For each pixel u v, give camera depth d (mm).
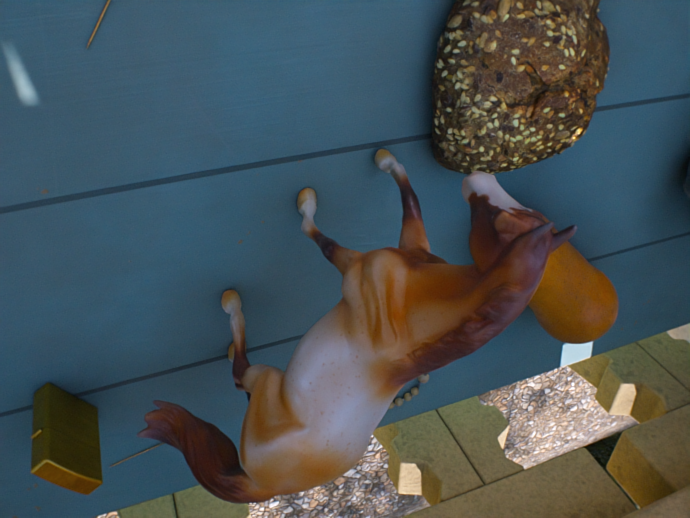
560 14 283
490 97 284
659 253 479
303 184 313
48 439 292
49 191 264
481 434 549
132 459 384
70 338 313
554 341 494
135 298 314
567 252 368
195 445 297
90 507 395
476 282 206
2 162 249
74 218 276
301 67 276
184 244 307
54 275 288
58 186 264
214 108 271
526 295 189
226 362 366
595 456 2326
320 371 243
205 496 495
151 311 323
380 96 301
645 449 530
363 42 280
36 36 227
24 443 342
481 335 201
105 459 374
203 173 288
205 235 308
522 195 380
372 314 236
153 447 383
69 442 304
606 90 356
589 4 291
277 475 250
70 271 290
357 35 277
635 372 613
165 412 319
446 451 534
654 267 489
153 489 409
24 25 223
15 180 255
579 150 377
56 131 250
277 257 335
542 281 363
